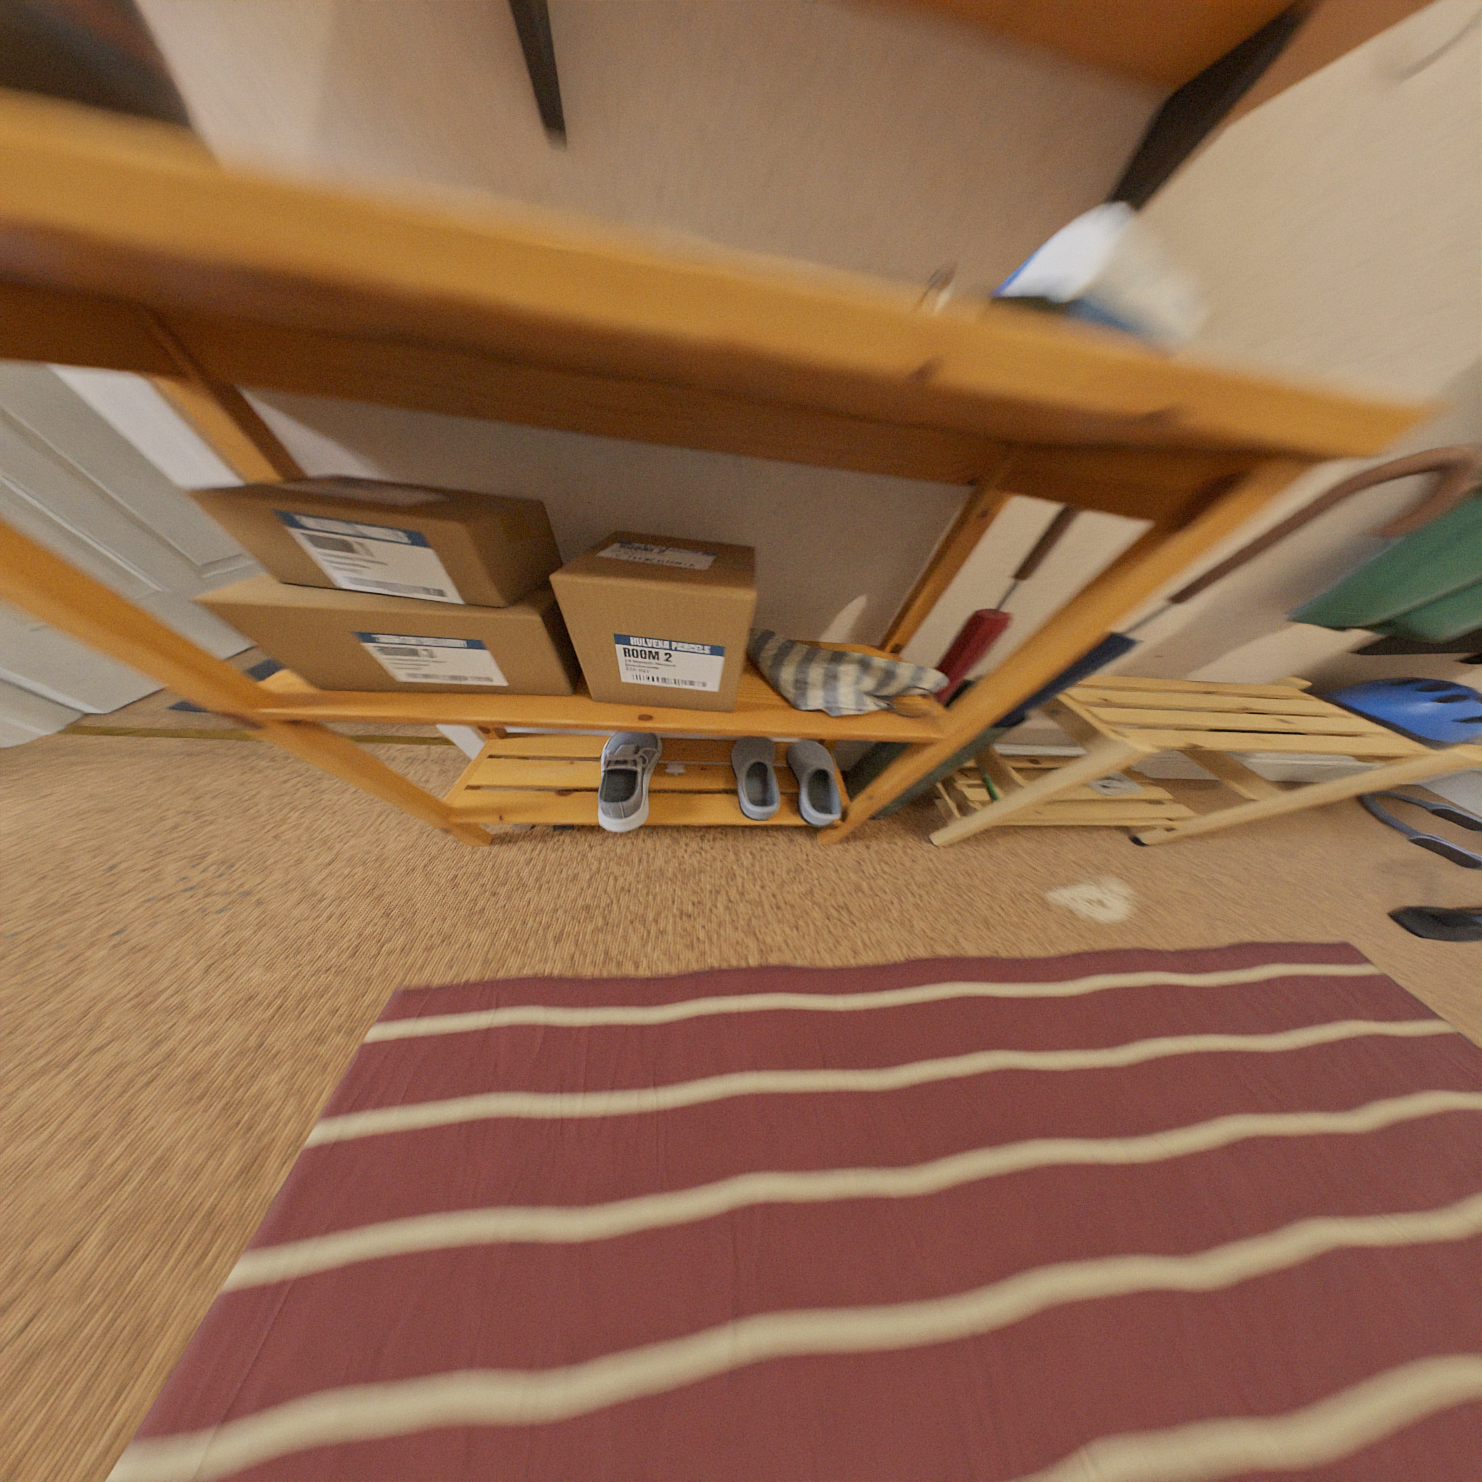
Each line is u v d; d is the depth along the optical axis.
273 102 0.217
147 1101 0.430
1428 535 0.425
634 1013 0.542
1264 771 1.129
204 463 0.354
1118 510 0.257
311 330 0.268
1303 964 0.718
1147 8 0.184
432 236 0.113
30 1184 0.380
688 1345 0.351
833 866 0.773
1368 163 0.248
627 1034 0.522
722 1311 0.366
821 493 0.413
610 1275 0.374
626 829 0.607
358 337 0.269
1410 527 0.310
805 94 0.221
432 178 0.240
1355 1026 0.640
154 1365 0.319
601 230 0.259
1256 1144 0.507
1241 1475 0.332
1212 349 0.324
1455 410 0.369
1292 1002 0.660
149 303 0.247
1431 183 0.255
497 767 0.692
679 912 0.665
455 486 0.394
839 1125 0.475
